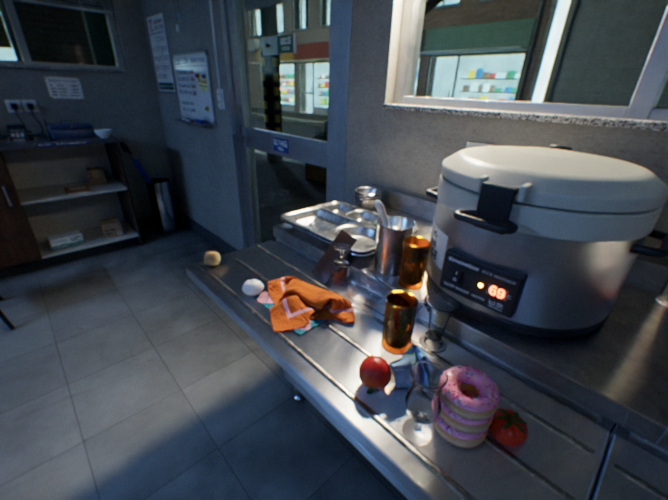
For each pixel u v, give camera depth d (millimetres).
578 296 618
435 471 494
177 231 3375
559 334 658
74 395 1583
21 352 1821
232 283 949
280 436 1429
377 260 912
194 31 2294
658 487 485
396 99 1360
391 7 1209
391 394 619
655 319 767
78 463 1303
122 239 2927
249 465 1316
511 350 667
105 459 1320
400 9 1227
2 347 1850
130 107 3025
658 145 812
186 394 1608
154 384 1655
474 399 497
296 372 664
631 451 533
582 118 888
